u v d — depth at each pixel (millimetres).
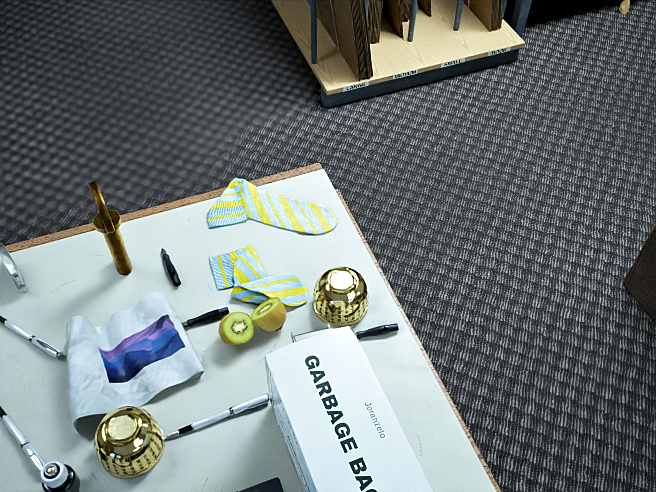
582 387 1703
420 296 1868
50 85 2410
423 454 809
